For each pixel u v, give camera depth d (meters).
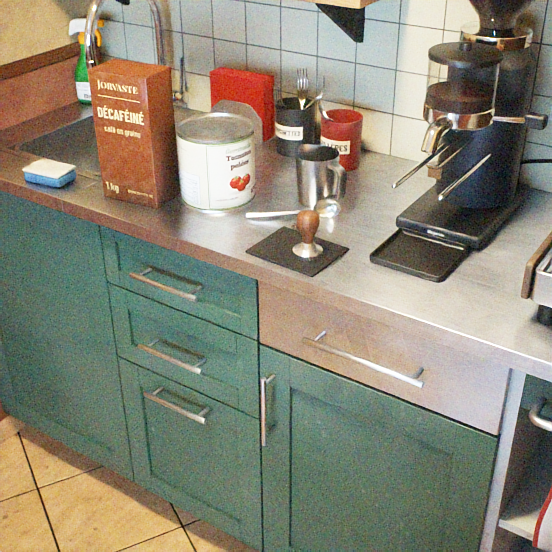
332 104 1.864
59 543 2.013
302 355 1.485
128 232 1.583
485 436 1.322
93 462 2.256
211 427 1.762
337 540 1.684
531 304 1.301
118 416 1.947
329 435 1.552
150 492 2.157
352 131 1.710
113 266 1.693
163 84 1.528
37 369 2.087
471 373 1.281
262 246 1.467
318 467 1.614
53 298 1.895
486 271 1.391
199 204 1.592
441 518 1.477
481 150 1.474
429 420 1.377
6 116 2.010
